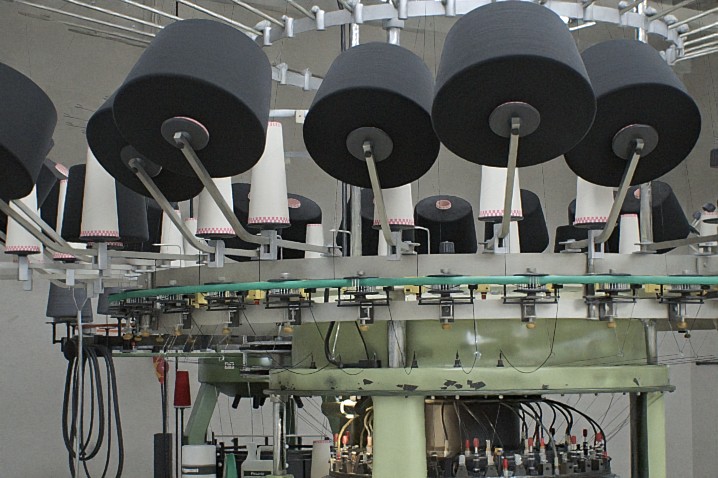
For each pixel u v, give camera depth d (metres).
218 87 2.328
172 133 2.411
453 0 3.146
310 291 2.882
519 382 3.137
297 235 4.709
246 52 2.410
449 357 3.191
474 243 4.875
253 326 4.136
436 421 3.497
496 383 3.132
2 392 8.360
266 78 2.441
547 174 10.884
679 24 3.380
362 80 2.479
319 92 2.531
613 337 3.317
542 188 10.846
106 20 8.897
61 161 8.666
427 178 10.233
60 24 8.721
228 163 2.469
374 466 3.179
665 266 2.924
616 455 11.097
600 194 2.693
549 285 2.968
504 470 3.265
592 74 2.517
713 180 11.520
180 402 7.023
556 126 2.332
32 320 8.494
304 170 9.649
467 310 2.844
